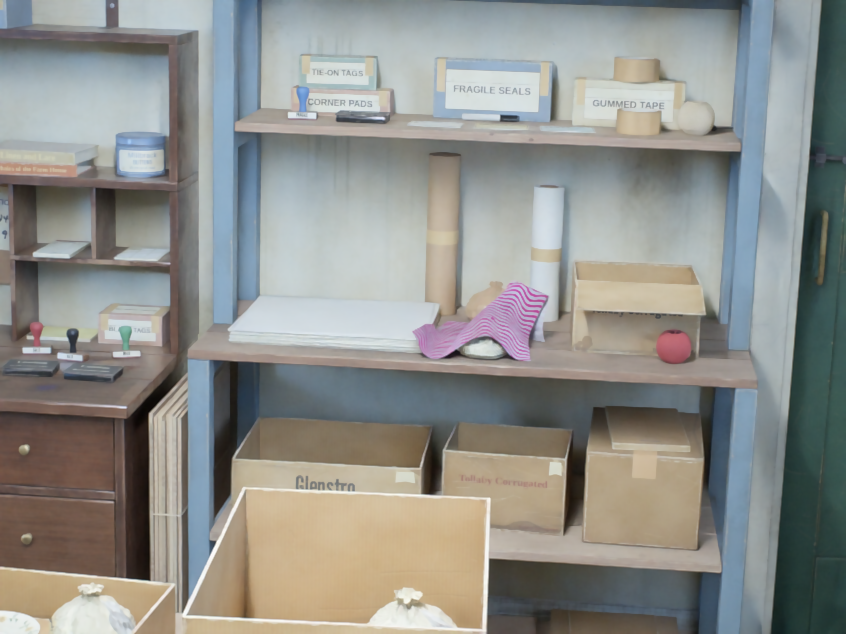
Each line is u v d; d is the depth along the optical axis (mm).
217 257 3604
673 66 3714
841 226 3908
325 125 3525
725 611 3422
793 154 3715
